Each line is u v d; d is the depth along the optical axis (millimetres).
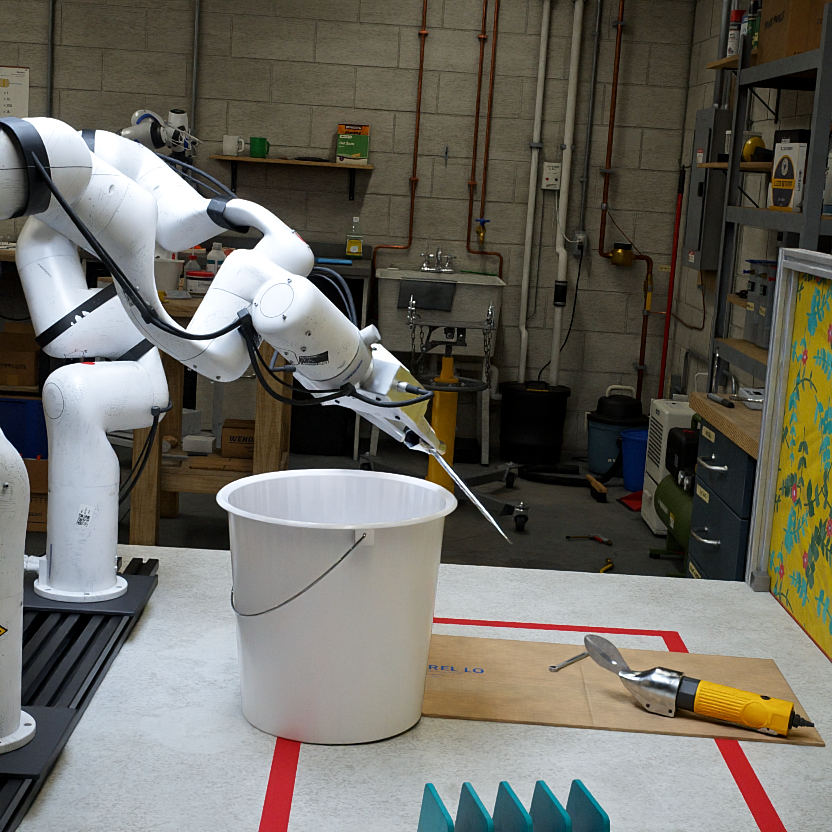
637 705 1880
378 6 7265
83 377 1983
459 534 5721
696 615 2308
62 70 7288
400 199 7419
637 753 1734
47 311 2011
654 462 5963
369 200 7417
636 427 6987
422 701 1777
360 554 1640
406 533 1660
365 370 1590
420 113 7355
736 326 6084
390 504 1865
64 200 1366
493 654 2043
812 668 2087
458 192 7418
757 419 3200
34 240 2034
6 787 1435
